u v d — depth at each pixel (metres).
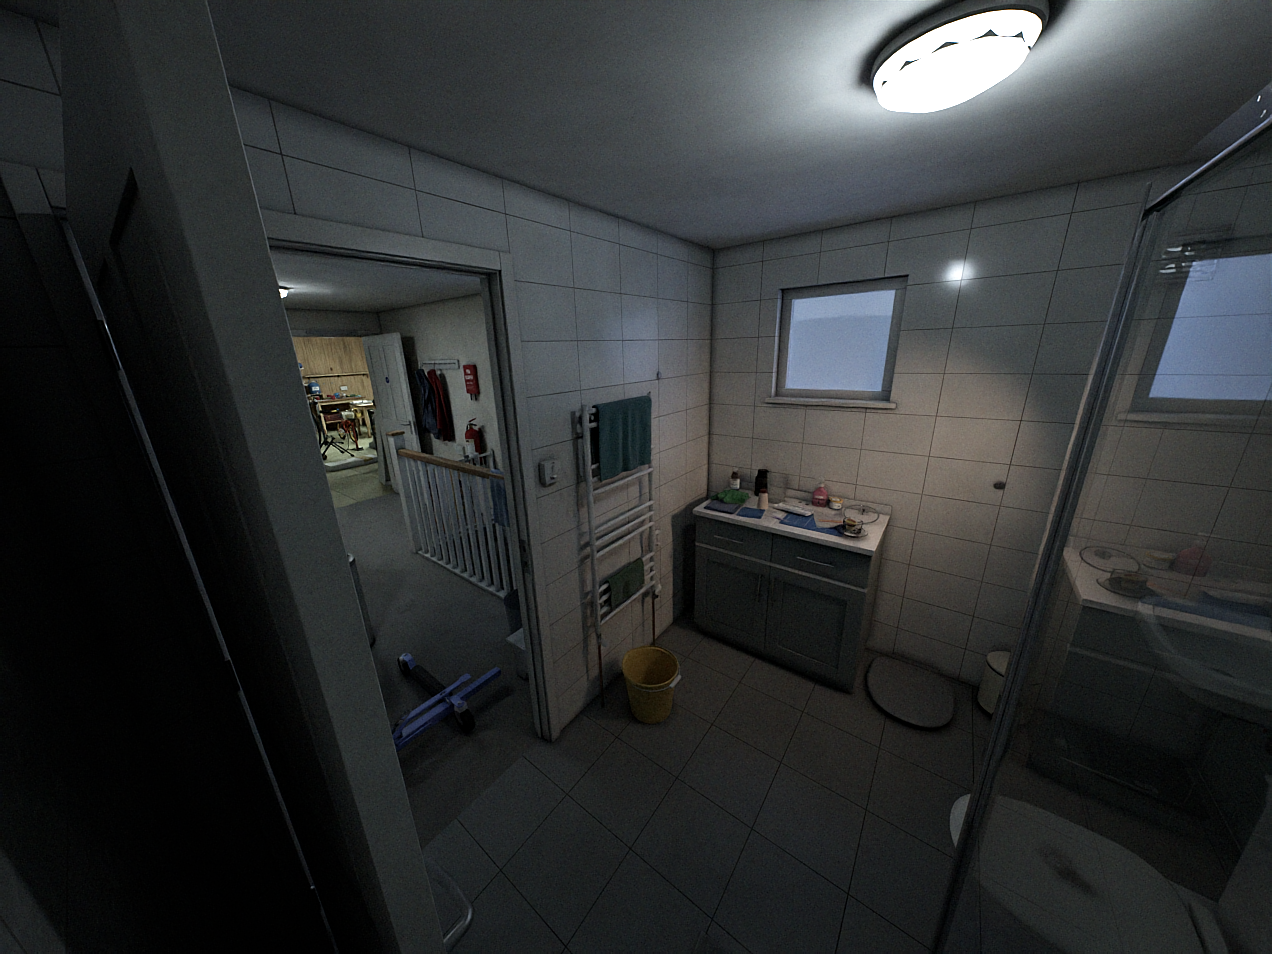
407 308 4.735
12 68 0.665
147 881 0.497
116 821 0.473
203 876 0.885
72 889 0.313
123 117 0.262
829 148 1.219
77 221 0.620
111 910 0.365
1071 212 1.602
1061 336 1.698
